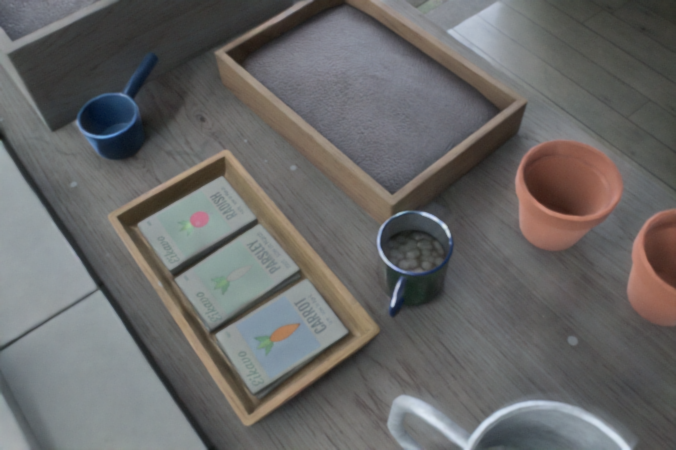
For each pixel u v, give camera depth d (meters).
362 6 0.882
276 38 0.858
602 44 2.032
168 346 0.657
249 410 0.601
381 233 0.640
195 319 0.663
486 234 0.718
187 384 0.634
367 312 0.671
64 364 0.618
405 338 0.654
